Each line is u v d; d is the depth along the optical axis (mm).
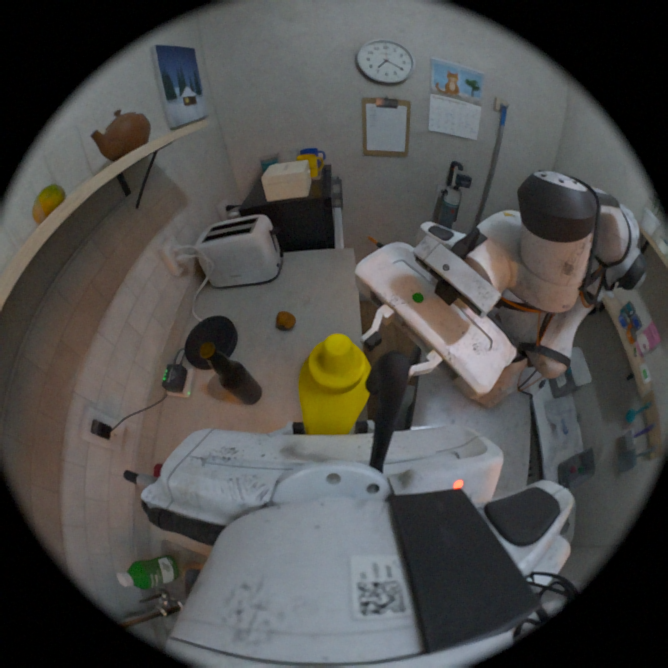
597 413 620
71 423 243
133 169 368
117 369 409
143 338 513
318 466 91
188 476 88
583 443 678
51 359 214
